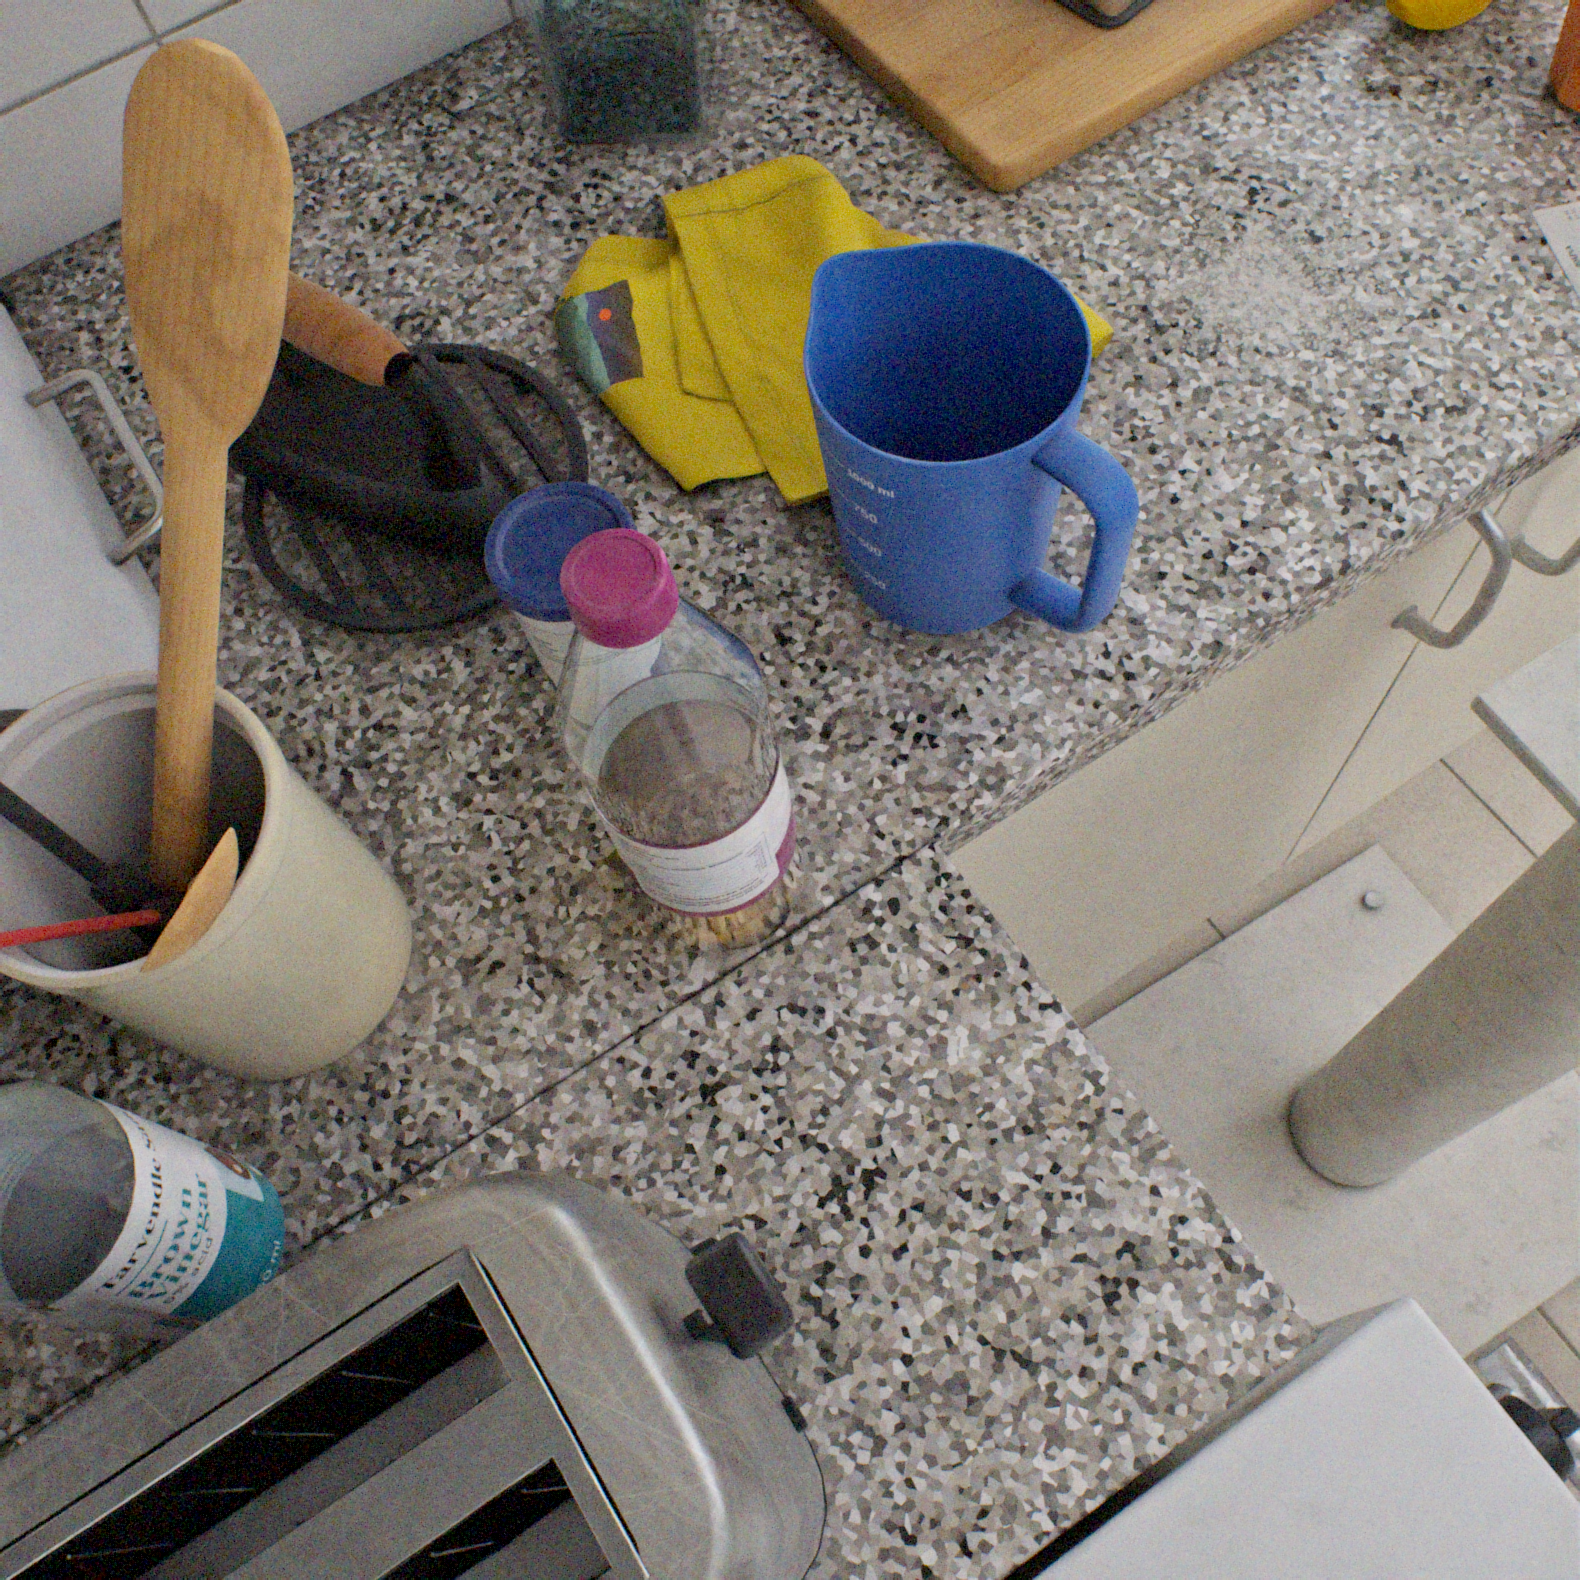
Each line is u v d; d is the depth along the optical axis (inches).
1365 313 30.94
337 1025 24.82
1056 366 25.64
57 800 22.93
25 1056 26.31
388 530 29.10
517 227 33.68
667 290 31.63
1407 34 34.16
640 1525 15.72
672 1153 24.77
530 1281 16.84
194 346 17.45
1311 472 29.41
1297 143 33.02
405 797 27.88
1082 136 32.88
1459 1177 57.32
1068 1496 22.23
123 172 16.55
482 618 29.40
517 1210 17.19
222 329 17.21
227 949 20.98
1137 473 29.70
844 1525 22.29
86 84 31.84
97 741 22.75
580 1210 17.51
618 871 26.95
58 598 25.78
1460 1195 57.04
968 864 33.27
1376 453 29.49
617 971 26.16
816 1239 24.03
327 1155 25.18
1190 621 28.22
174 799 22.16
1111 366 30.85
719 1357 18.35
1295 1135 57.86
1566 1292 55.83
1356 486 29.20
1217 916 62.87
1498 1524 21.61
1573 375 29.92
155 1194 19.78
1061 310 24.60
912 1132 24.63
